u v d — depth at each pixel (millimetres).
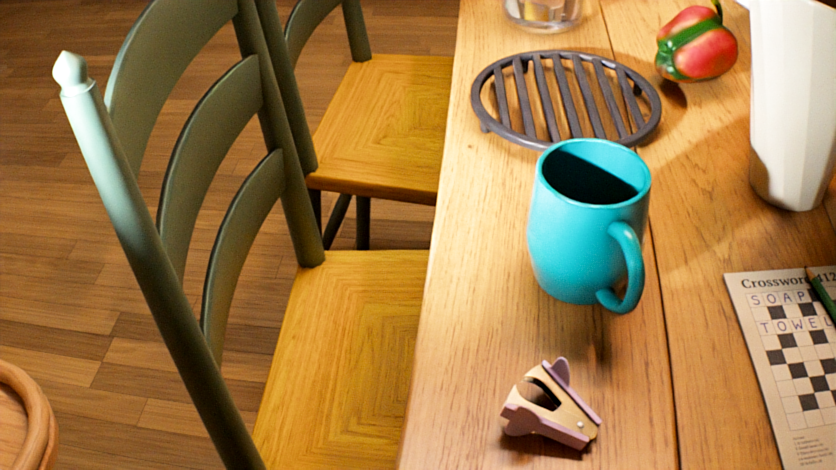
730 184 611
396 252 1047
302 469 792
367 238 1719
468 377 491
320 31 2627
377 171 1196
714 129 678
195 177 756
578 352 495
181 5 740
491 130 689
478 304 542
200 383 671
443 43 2481
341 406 856
